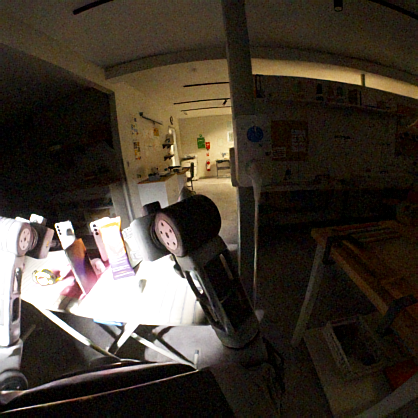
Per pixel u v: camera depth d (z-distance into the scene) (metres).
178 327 1.261
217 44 1.740
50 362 0.856
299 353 0.953
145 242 0.293
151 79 2.604
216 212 0.244
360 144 2.228
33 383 0.680
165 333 1.208
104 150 2.708
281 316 1.269
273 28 1.386
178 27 1.340
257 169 0.308
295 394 0.716
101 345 1.067
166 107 4.743
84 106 2.429
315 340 0.868
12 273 0.221
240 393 0.074
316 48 1.684
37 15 0.677
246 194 0.437
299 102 1.963
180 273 0.324
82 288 0.447
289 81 1.989
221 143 7.204
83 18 0.906
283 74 2.688
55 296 0.444
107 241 0.522
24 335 0.899
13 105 1.877
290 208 2.532
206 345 1.104
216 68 2.465
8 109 1.919
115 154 2.736
